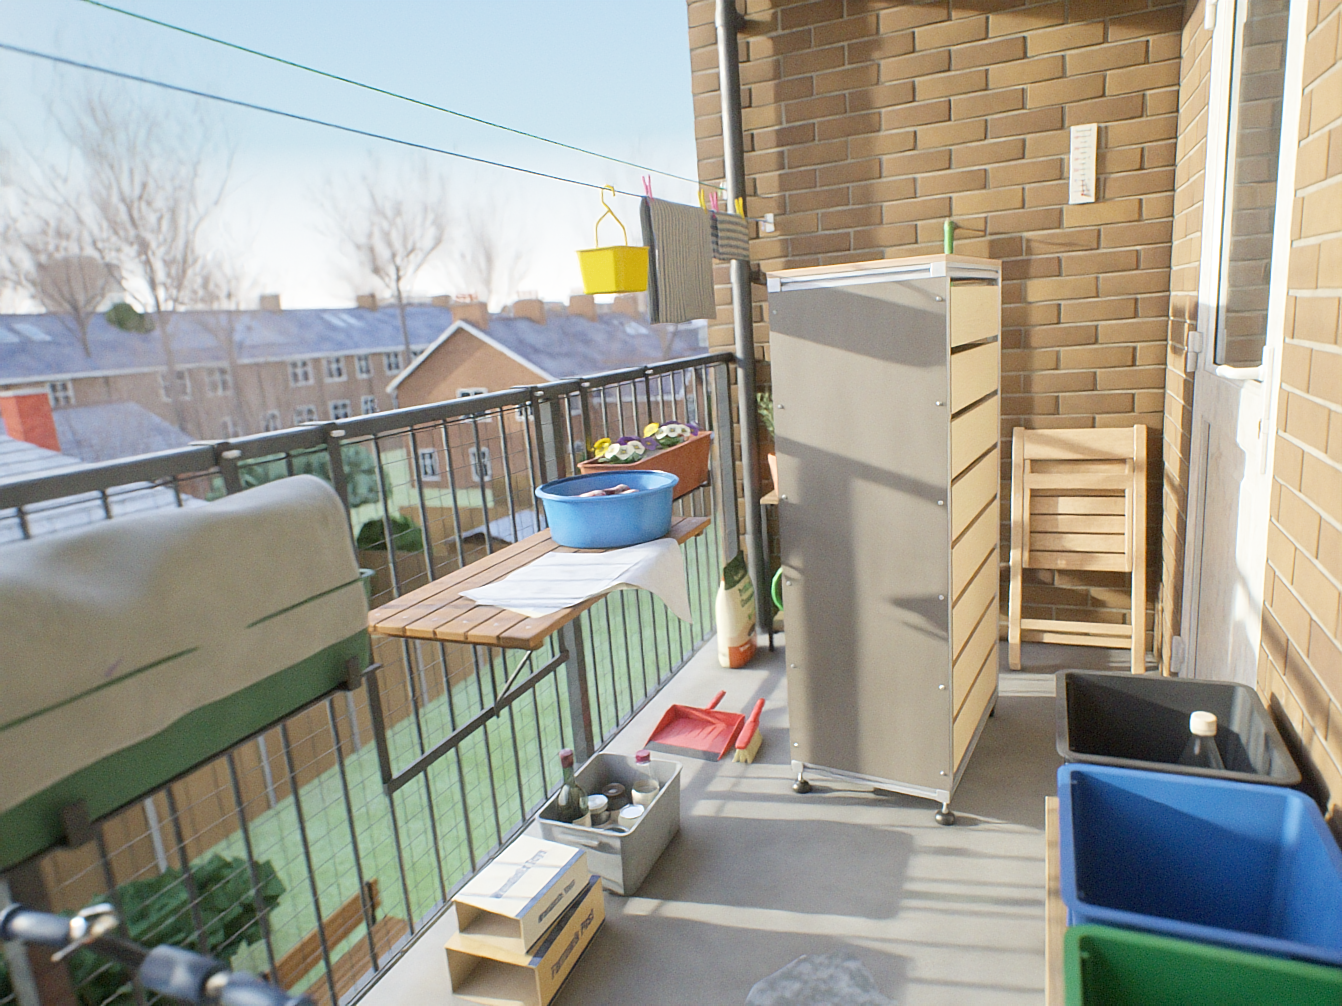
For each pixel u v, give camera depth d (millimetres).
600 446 2235
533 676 2008
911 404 1881
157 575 997
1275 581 1427
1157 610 2855
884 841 2018
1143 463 2775
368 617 1307
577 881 1726
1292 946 865
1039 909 1755
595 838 1875
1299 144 1343
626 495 1727
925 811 2125
